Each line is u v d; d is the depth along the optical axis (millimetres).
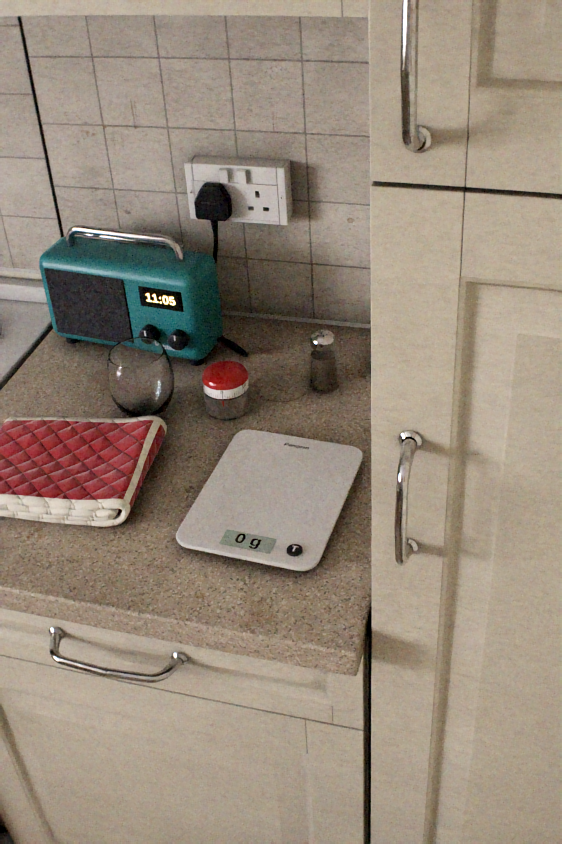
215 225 1387
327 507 1141
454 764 1133
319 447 1230
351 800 1231
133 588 1082
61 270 1397
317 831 1301
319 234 1408
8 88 1402
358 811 1242
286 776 1246
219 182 1362
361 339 1455
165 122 1368
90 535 1154
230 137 1354
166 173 1417
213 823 1369
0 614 1203
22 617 1195
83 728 1309
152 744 1284
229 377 1288
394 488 895
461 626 990
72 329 1455
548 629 951
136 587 1083
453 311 767
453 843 1234
